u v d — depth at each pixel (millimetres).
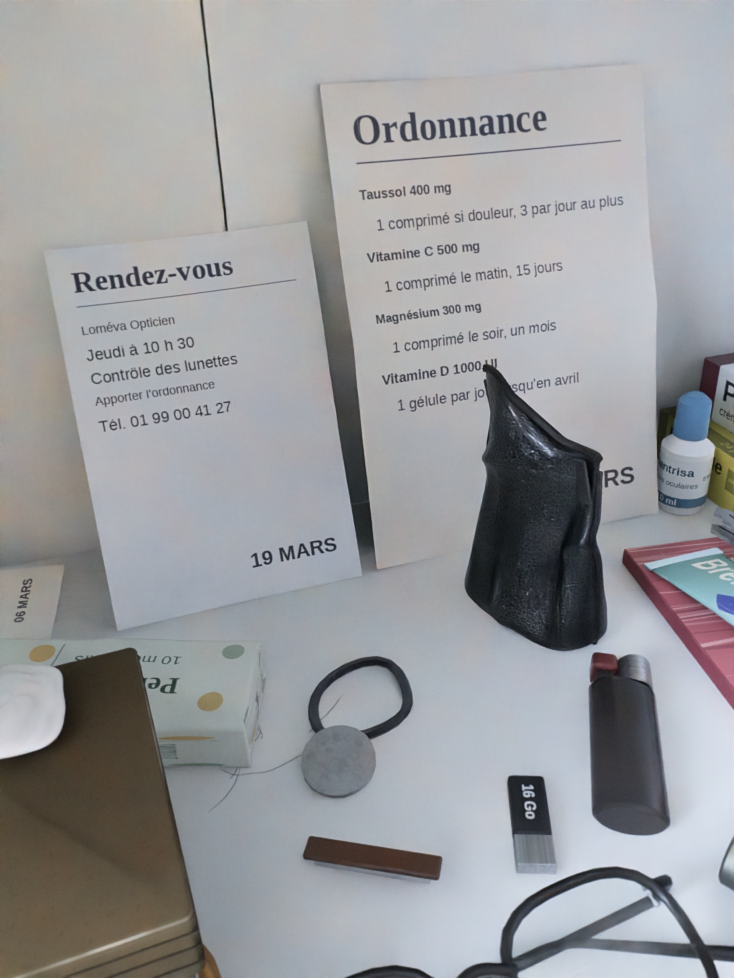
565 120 388
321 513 395
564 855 269
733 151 429
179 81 345
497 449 342
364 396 384
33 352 377
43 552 422
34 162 343
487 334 394
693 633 347
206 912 256
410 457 398
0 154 339
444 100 374
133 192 359
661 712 320
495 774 298
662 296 456
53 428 395
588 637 346
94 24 328
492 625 367
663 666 342
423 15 359
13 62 326
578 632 345
